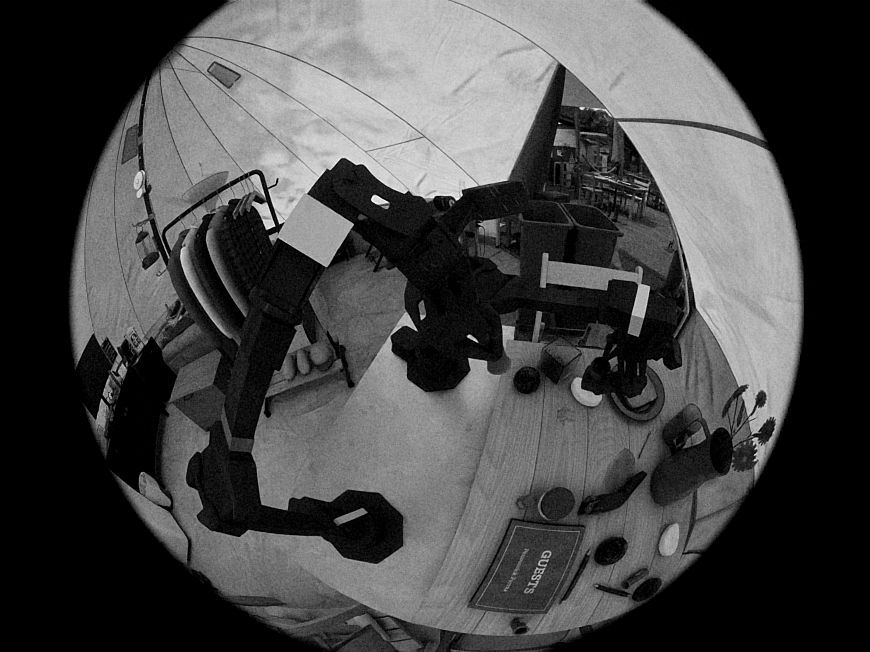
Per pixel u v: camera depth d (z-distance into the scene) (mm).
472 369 711
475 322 136
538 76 985
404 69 926
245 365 118
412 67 919
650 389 399
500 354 227
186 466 654
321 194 128
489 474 372
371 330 1836
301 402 1305
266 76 694
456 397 636
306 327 1619
